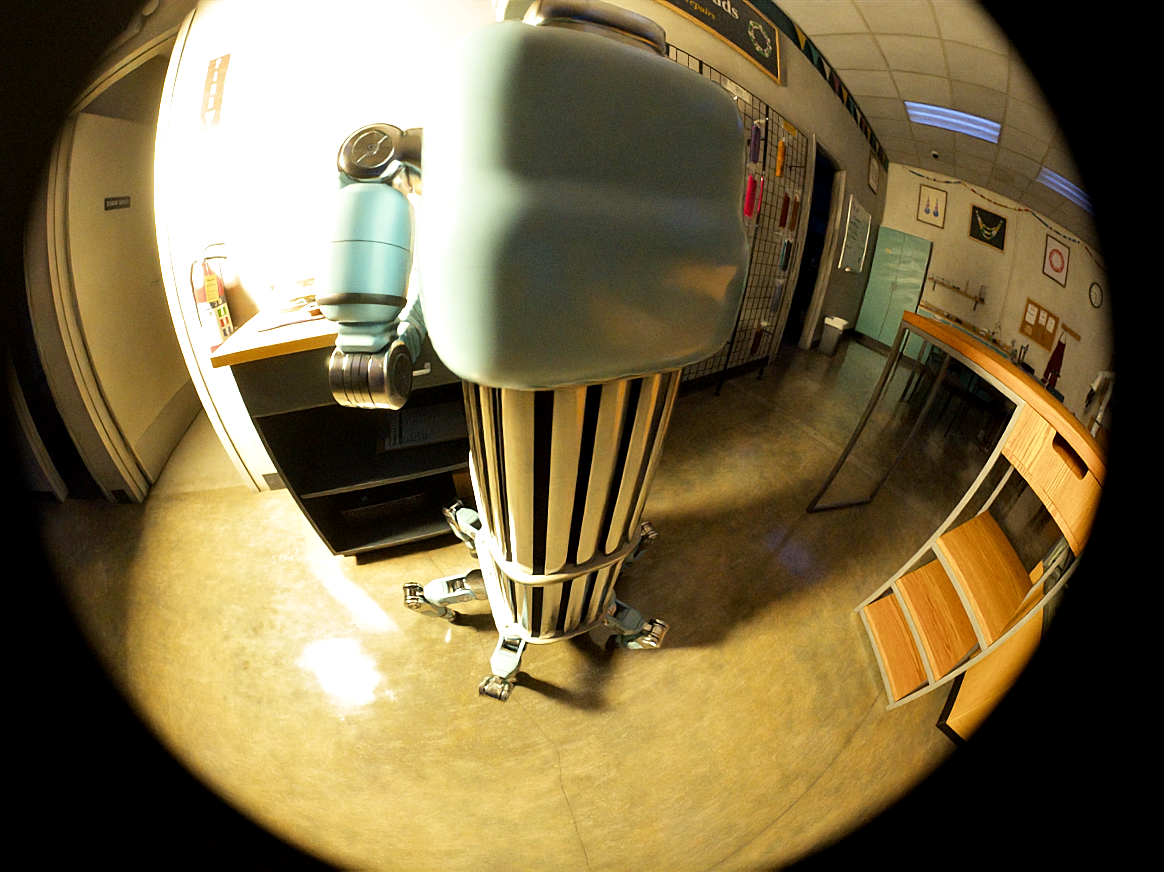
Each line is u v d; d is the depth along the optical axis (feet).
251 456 3.114
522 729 1.548
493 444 0.969
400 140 0.971
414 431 3.253
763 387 7.207
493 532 1.289
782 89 4.441
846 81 5.022
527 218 0.543
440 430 3.313
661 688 1.894
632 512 1.252
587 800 0.902
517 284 0.583
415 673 1.886
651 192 0.625
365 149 0.911
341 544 2.702
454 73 0.458
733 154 0.663
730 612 2.547
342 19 1.588
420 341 1.598
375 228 0.960
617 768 1.191
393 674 1.817
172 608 1.124
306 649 1.721
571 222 0.565
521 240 0.551
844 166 6.696
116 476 1.587
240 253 2.271
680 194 0.653
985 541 0.980
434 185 0.581
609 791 0.978
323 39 1.630
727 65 3.730
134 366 2.378
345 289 0.951
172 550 1.774
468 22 2.229
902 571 1.670
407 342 1.406
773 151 5.068
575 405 0.863
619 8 0.526
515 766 1.204
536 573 1.266
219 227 2.008
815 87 4.824
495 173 0.529
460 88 0.464
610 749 1.374
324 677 1.536
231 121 1.554
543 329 0.637
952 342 1.615
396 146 0.967
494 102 0.469
